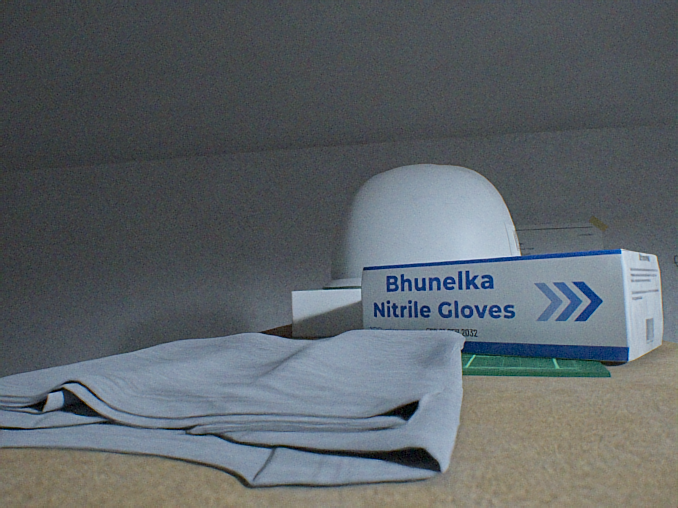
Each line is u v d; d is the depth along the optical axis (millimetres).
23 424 182
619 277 295
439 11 947
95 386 203
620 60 1165
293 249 1817
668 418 178
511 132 1712
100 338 1906
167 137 1660
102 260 1930
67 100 1313
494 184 1726
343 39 1047
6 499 121
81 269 1941
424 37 1047
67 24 943
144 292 1893
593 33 1037
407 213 577
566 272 315
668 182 1638
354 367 260
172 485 131
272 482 128
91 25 952
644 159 1655
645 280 328
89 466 146
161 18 940
